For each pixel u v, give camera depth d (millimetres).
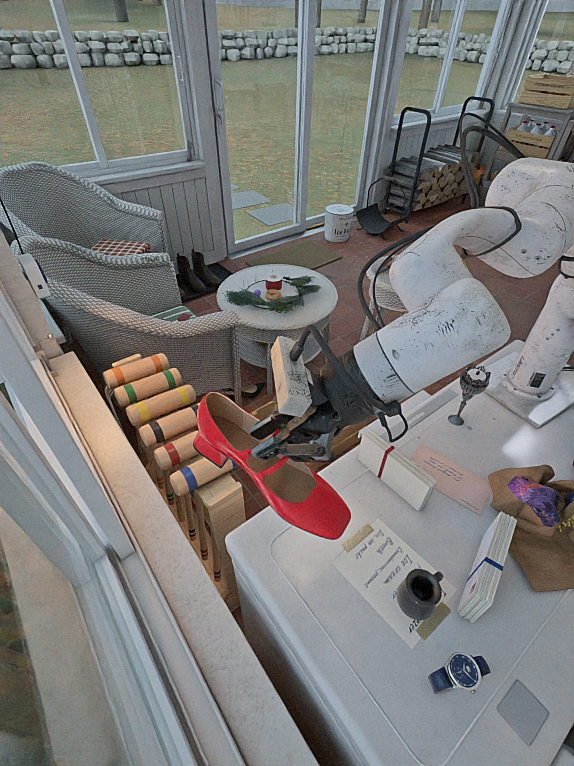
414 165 3823
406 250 433
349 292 3038
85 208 2410
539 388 985
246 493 1759
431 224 4033
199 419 528
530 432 939
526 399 997
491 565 625
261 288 2159
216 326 1578
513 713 564
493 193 563
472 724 556
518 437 927
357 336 2628
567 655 618
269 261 3355
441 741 543
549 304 876
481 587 602
